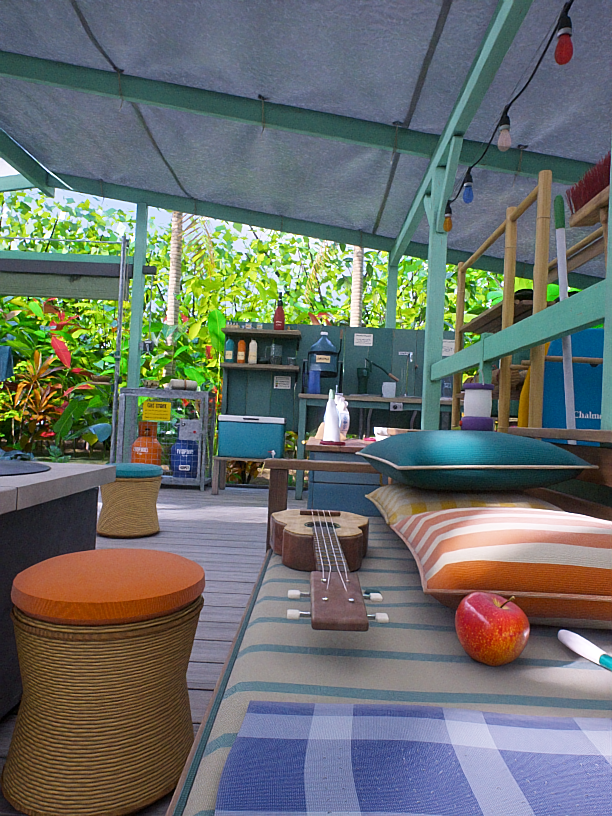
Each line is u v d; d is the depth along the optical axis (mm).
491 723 449
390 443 1229
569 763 400
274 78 2999
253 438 4610
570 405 1586
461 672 557
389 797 356
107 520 2867
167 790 927
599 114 2787
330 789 360
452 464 1060
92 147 4462
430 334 3163
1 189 5298
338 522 1013
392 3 2290
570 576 655
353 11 2360
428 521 864
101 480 1484
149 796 903
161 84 3380
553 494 1297
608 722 459
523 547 684
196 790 373
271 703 464
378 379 5141
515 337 1809
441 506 1091
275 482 1503
